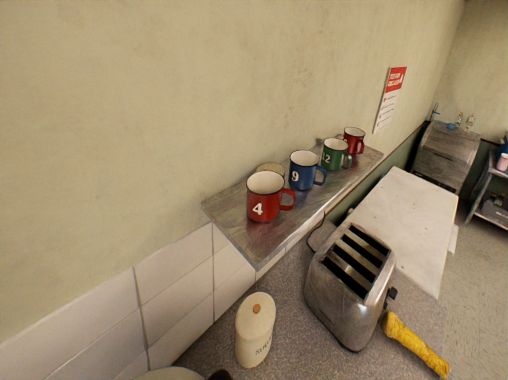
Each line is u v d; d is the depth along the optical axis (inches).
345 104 37.48
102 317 16.73
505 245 93.13
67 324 15.17
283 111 25.42
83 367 17.03
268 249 16.88
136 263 17.49
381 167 74.44
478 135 105.75
